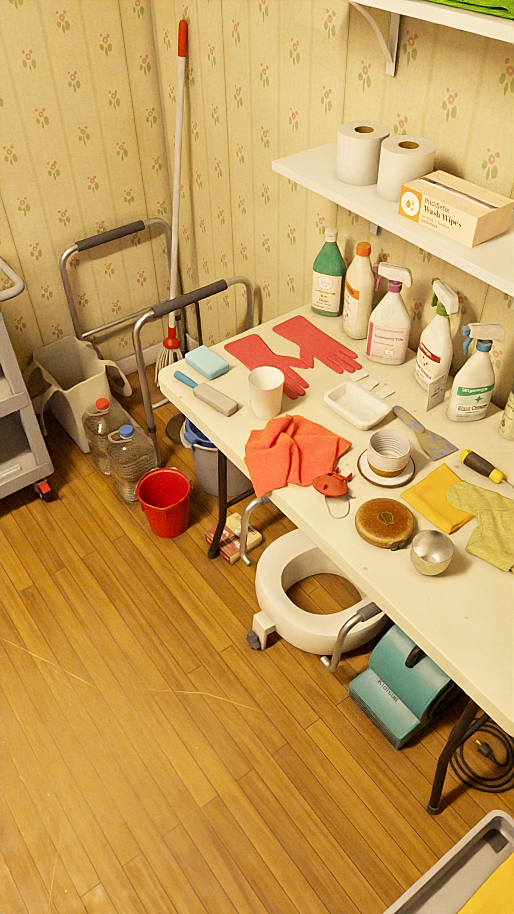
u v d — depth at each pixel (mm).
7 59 1959
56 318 2577
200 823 1677
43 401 2421
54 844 1647
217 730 1843
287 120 1833
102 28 2067
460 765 1755
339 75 1606
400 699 1775
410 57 1420
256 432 1584
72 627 2076
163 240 2665
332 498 1443
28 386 2679
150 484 2296
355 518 1376
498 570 1305
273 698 1904
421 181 1331
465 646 1194
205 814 1692
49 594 2162
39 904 1555
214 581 2185
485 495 1427
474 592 1272
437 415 1619
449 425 1594
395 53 1430
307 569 2149
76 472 2538
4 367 2004
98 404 2361
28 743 1826
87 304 2625
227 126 2071
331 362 1765
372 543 1343
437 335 1574
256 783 1743
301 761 1780
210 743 1818
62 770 1774
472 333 1427
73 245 2387
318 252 1985
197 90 2113
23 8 1905
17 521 2377
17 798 1725
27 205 2255
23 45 1962
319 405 1653
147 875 1596
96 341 2753
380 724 1795
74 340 2607
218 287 2173
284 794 1722
